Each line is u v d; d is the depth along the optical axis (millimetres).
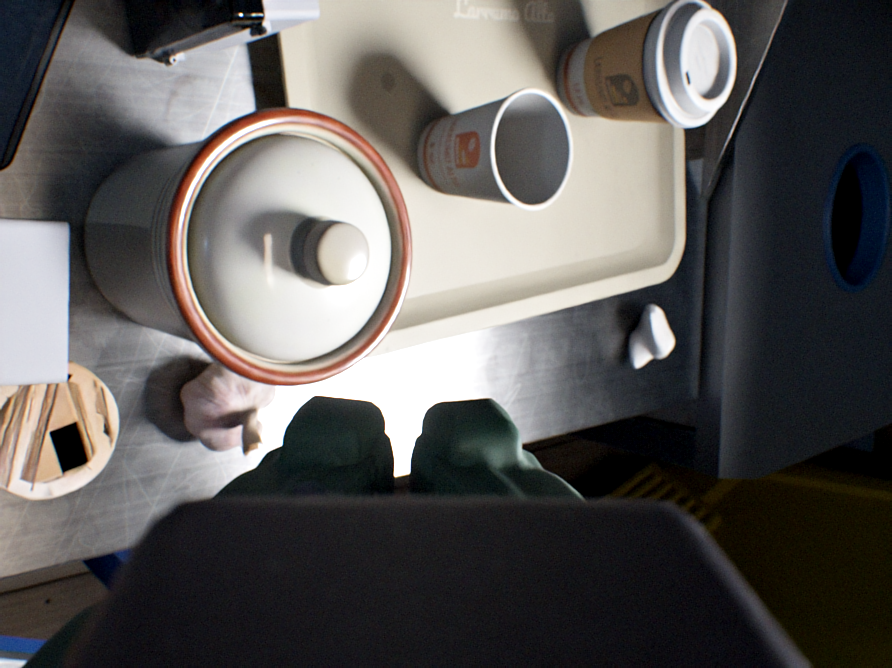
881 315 1139
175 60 470
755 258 900
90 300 466
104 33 454
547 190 578
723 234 868
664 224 796
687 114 623
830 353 1046
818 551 1745
